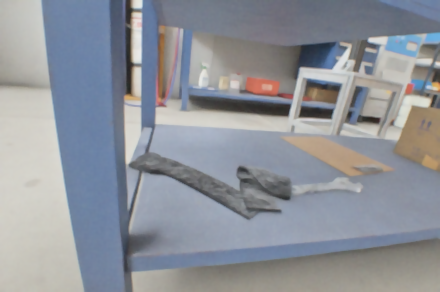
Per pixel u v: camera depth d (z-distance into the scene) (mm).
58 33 161
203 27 637
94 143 198
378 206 454
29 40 2066
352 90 1083
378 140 1043
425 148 758
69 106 182
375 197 490
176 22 608
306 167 606
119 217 233
